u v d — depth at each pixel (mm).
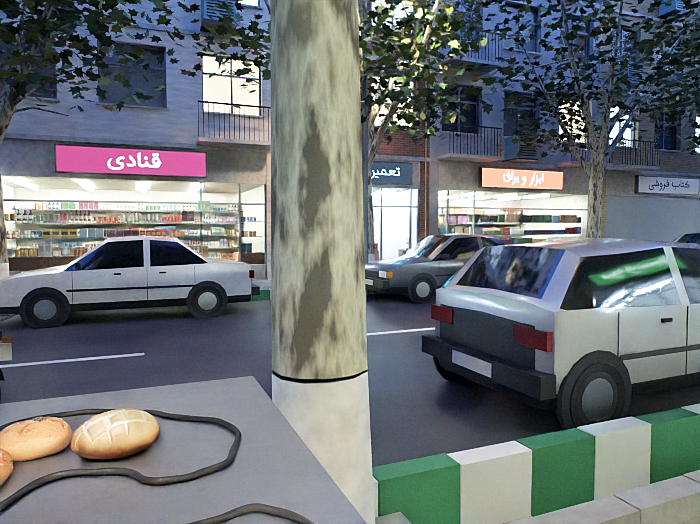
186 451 781
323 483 681
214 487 671
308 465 734
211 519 581
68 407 979
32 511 615
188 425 886
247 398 1028
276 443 810
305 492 658
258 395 1046
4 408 974
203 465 735
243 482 685
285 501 636
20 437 750
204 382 1137
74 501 638
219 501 637
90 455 734
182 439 827
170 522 591
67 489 667
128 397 1036
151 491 662
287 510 598
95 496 650
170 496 649
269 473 710
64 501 638
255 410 959
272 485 676
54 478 690
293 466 731
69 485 678
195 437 834
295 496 648
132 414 775
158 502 635
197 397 1035
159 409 966
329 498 643
